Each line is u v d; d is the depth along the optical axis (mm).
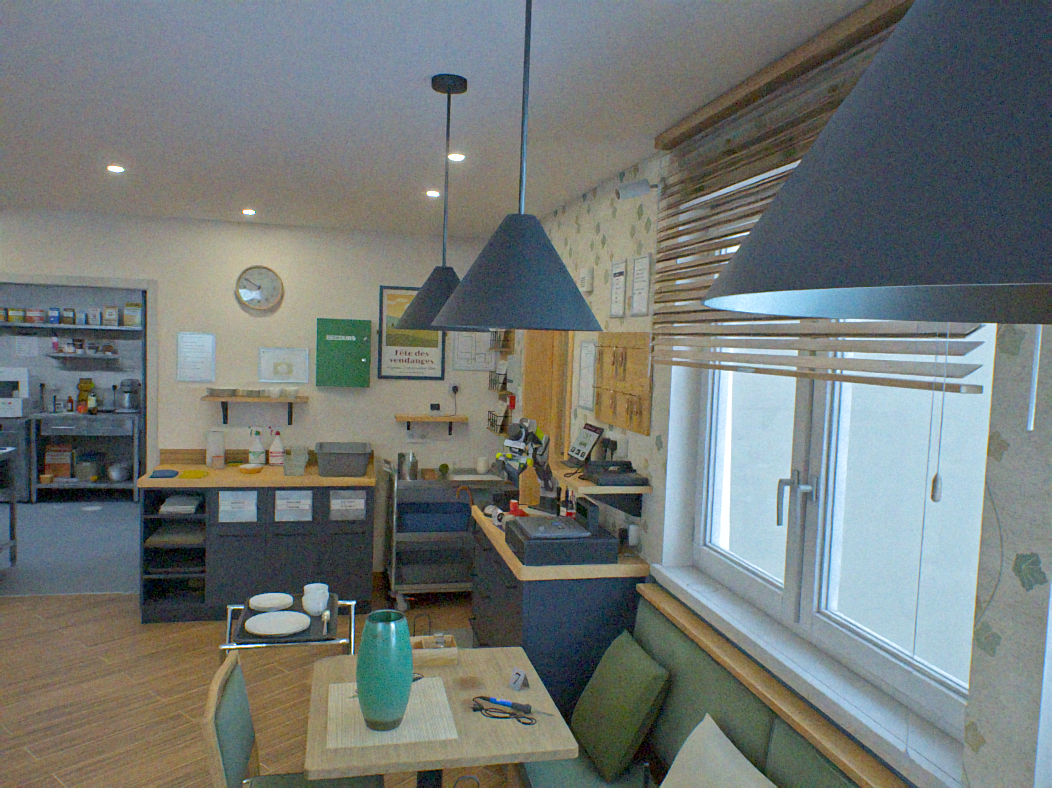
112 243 5096
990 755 1387
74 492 8481
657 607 2652
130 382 8192
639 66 2043
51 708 3712
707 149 2525
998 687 1373
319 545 4970
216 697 2109
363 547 5033
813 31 1779
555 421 4861
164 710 3733
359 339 5346
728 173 2206
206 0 1731
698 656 2354
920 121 249
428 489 5681
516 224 1234
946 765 1514
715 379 2682
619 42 1886
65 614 4917
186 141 3048
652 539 2903
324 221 5099
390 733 2096
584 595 2881
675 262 2751
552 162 3177
